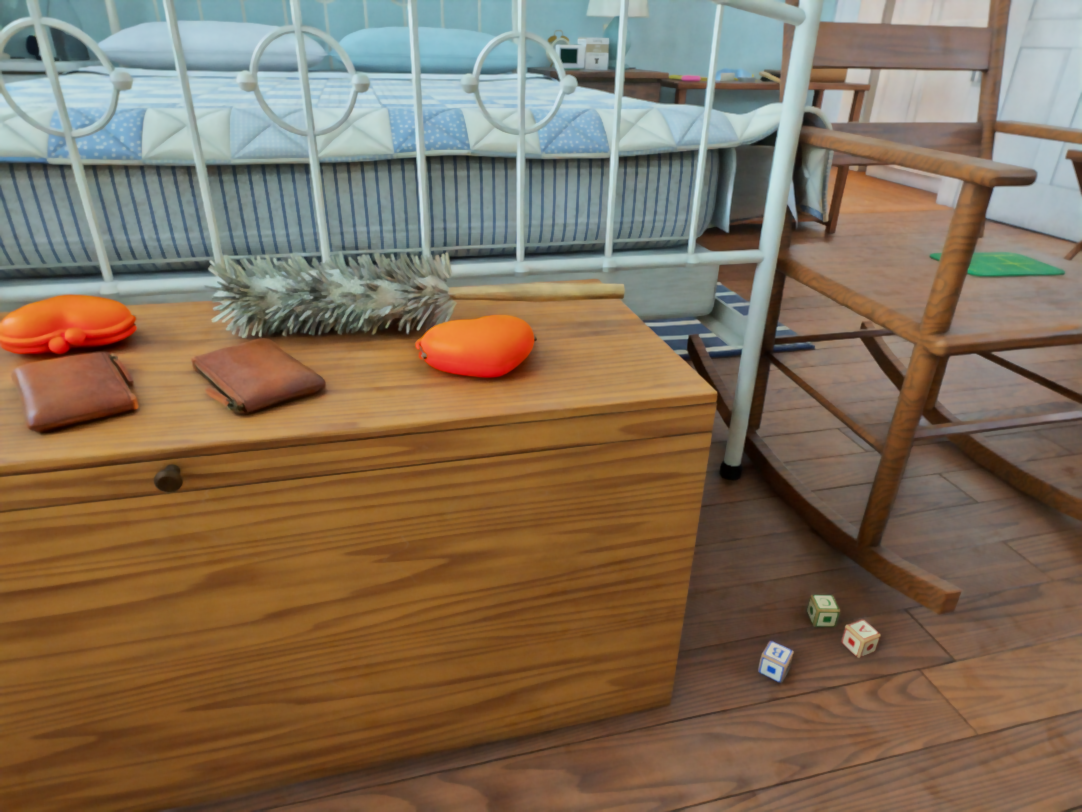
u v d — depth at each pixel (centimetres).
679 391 69.1
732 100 318.2
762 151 124.4
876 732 87.0
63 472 56.5
